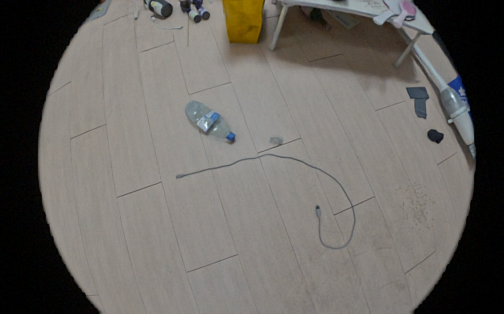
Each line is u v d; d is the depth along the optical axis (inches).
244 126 29.32
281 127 29.52
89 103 29.39
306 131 29.52
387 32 36.28
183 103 29.91
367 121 30.45
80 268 22.84
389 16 22.54
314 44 34.06
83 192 25.70
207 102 30.10
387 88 32.39
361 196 27.30
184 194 26.39
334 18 36.20
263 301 23.33
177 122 29.05
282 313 23.00
